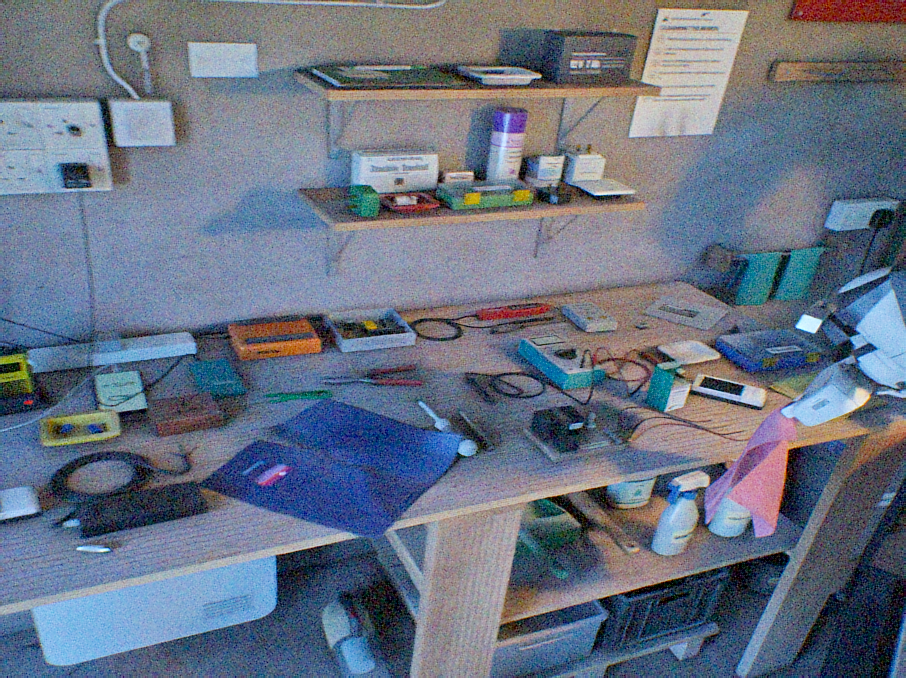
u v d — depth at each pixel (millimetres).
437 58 1563
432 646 1436
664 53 1734
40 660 1934
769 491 1298
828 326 1166
